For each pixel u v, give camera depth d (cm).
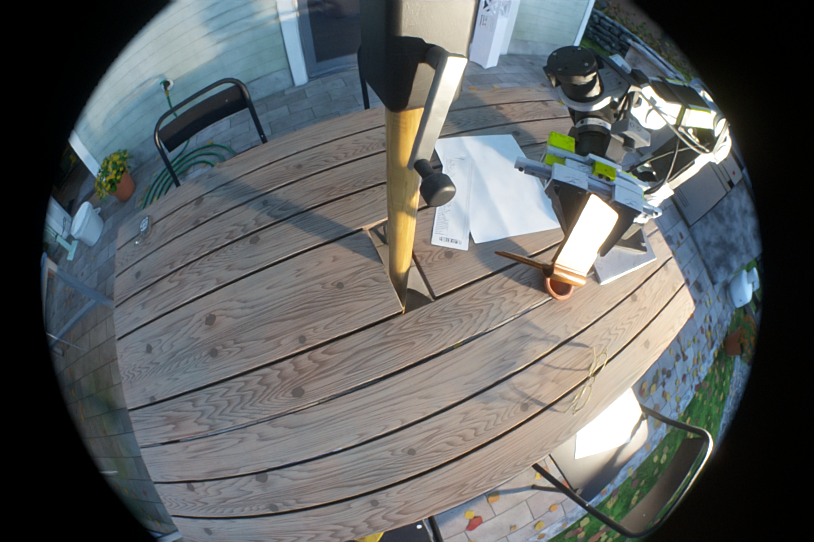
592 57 19.7
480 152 62.5
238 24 112.0
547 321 48.7
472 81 190.0
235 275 50.2
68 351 99.0
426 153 20.2
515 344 47.1
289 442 40.1
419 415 42.8
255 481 36.8
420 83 16.6
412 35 12.8
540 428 41.7
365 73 19.0
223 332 46.2
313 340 46.6
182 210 55.6
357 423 42.0
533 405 43.3
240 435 39.8
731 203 94.8
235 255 51.7
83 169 171.9
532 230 55.2
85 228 115.9
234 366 44.2
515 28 187.1
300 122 166.6
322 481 38.0
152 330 45.1
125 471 78.6
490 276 51.8
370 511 36.3
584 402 43.1
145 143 147.2
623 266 52.2
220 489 35.1
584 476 59.7
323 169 59.6
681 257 141.1
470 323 48.3
